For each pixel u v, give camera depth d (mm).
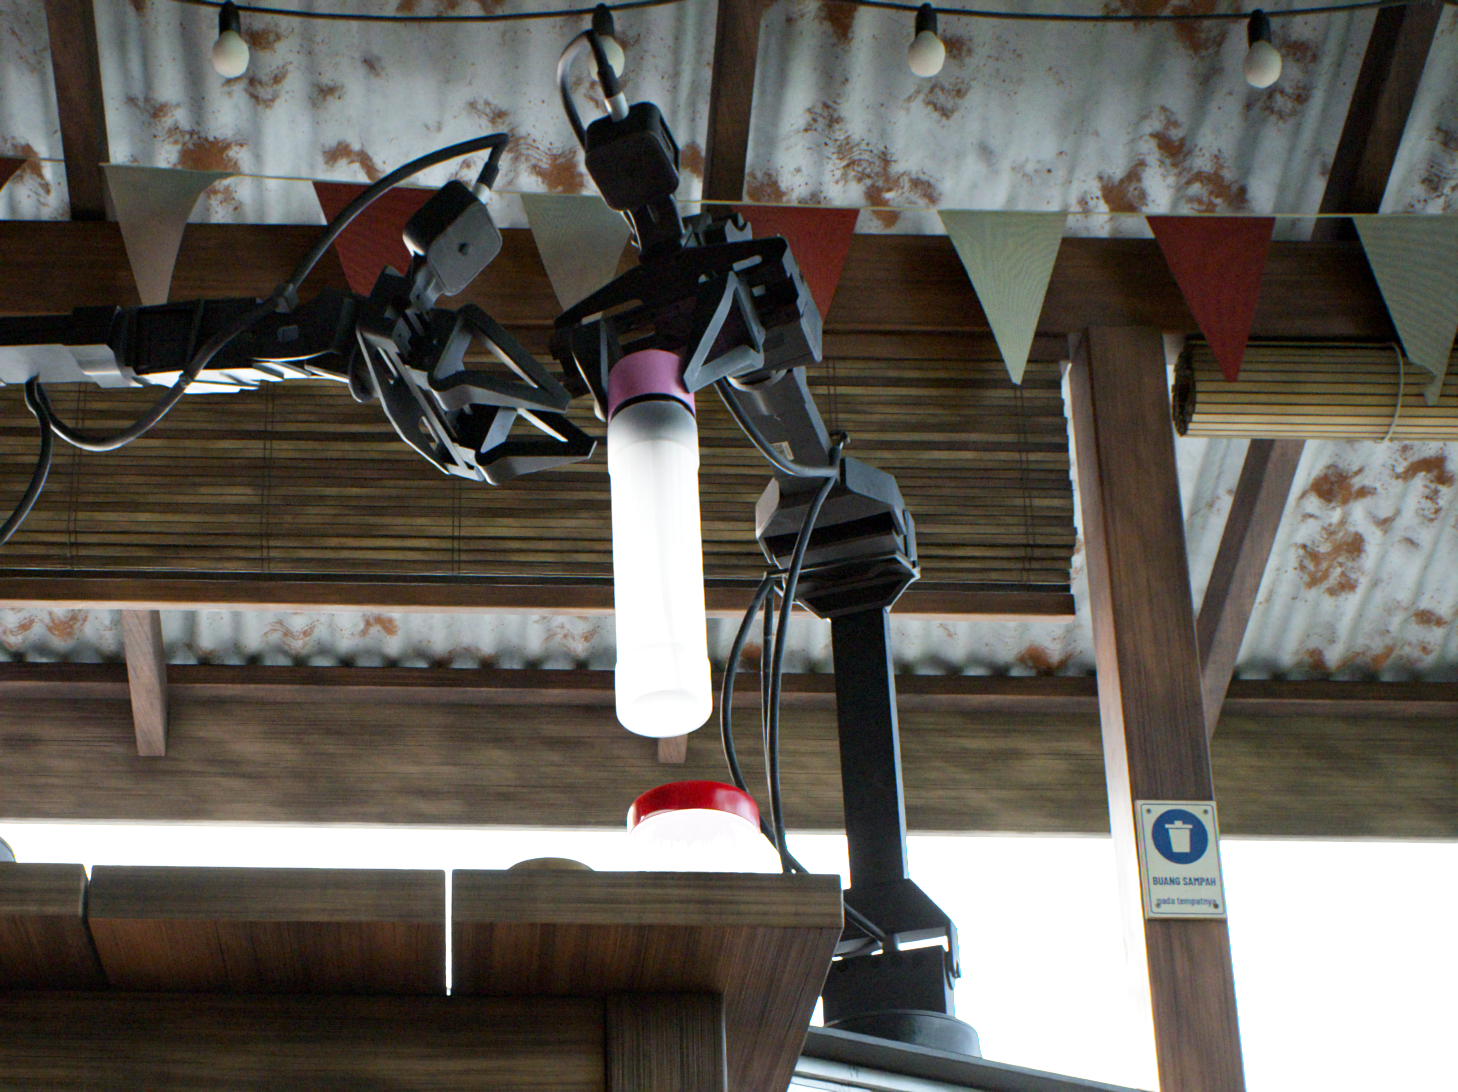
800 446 1711
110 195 3311
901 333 3211
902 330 3205
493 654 4027
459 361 1415
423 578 3103
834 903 1202
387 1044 1261
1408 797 4015
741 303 1422
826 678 4019
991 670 4055
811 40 3248
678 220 1471
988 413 3173
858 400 3178
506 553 3103
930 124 3338
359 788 3994
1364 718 4068
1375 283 3238
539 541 3101
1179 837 2913
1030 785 4014
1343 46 3255
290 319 1468
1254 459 3619
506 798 3992
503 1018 1268
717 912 1200
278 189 3399
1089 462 3157
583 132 1529
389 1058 1259
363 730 4033
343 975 1254
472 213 1466
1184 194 3417
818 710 4059
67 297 3200
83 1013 1265
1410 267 3194
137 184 3199
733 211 3193
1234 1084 2806
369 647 4035
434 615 3966
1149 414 3140
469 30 3243
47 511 3100
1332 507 3800
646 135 1431
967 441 3158
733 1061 1357
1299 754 4041
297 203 3432
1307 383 3163
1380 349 3218
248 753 4015
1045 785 4014
